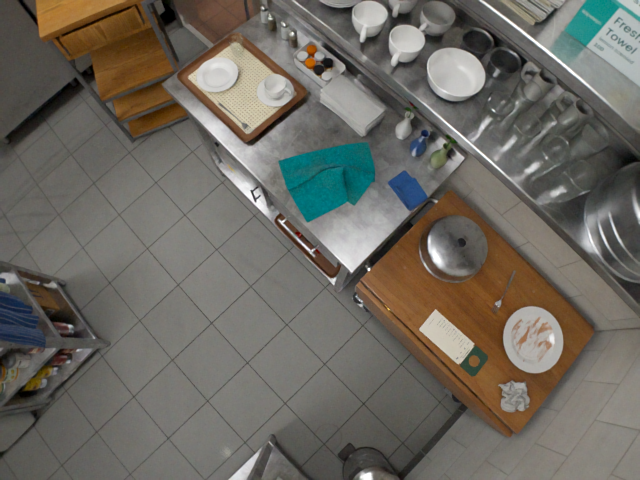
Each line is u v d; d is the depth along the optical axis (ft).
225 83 4.842
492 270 4.810
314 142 4.696
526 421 4.348
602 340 4.624
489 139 2.849
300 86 4.847
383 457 6.160
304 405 6.684
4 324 4.189
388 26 3.102
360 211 4.484
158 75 6.534
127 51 6.672
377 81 4.714
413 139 4.737
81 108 8.112
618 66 1.784
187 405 6.632
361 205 4.503
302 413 6.649
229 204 7.591
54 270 7.181
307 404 6.690
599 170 2.812
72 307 6.574
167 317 7.015
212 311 7.064
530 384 4.460
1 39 5.887
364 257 4.349
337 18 3.112
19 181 7.647
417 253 4.846
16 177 7.670
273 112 4.782
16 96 6.945
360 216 4.469
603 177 2.798
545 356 4.510
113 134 7.949
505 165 2.797
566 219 2.701
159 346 6.879
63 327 6.134
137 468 6.322
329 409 6.675
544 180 2.775
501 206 4.728
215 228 7.463
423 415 6.673
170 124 7.915
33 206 7.508
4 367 4.918
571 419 3.952
